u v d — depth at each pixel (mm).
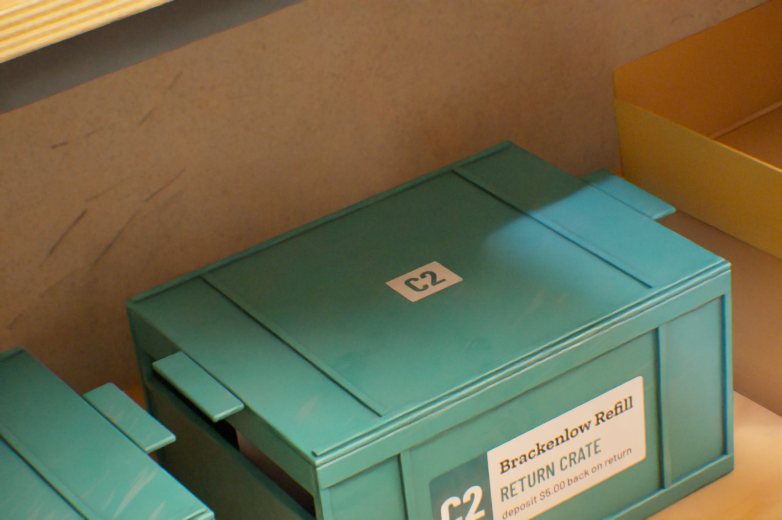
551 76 2189
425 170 2134
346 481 1461
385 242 1690
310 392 1508
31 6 973
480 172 1779
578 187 1737
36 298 1907
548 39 2166
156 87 1896
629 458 1634
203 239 1997
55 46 1018
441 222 1709
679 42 1817
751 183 1668
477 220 1706
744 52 1875
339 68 2015
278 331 1581
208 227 1995
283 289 1641
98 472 1446
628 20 2225
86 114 1862
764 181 1651
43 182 1863
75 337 1951
